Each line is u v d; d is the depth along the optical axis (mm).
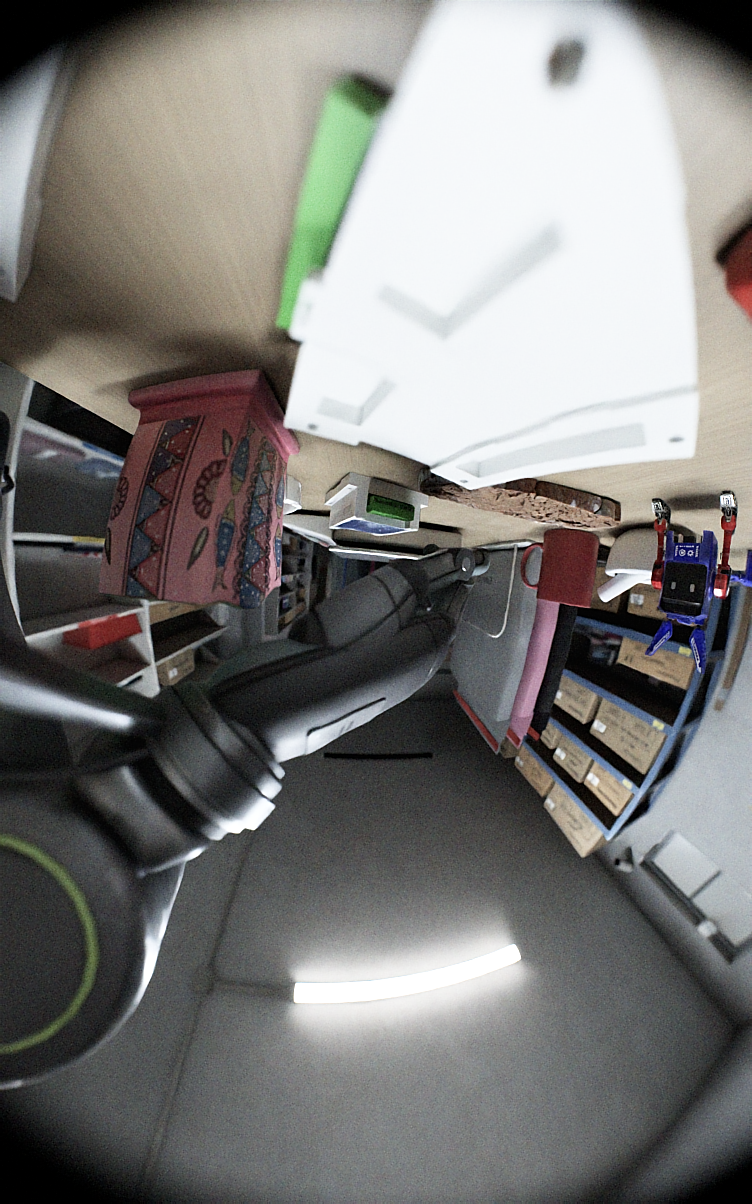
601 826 783
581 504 145
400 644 102
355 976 453
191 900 586
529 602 392
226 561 89
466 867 1089
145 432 66
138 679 876
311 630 91
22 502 315
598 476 116
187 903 562
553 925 616
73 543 505
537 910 727
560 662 439
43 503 401
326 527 352
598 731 1050
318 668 82
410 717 3000
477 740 2573
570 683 1332
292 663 79
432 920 753
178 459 71
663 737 667
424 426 64
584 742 1132
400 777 1957
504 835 1319
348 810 1530
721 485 63
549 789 1332
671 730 615
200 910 559
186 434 70
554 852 1097
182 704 62
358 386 52
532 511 187
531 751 1517
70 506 529
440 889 945
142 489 68
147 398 59
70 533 557
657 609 799
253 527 109
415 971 489
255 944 501
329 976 438
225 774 52
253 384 69
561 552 260
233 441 75
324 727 84
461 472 89
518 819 1452
